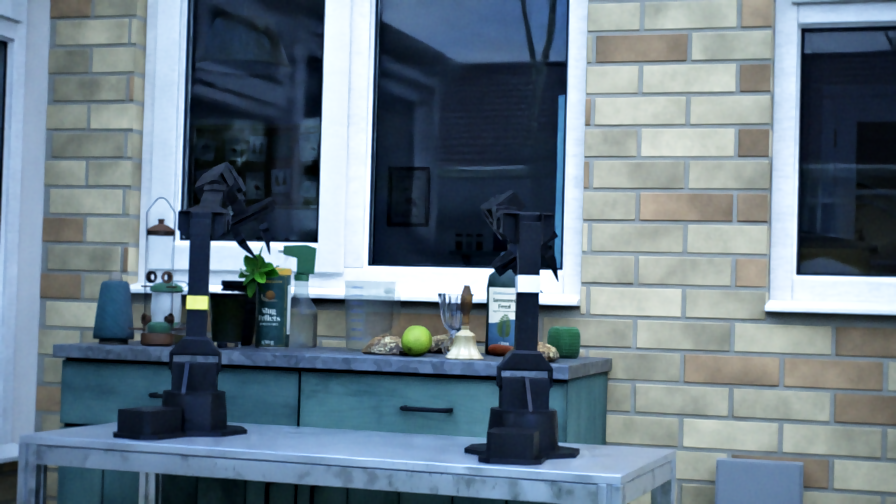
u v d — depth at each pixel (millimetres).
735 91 3406
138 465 2725
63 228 3909
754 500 3263
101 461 2752
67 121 3918
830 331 3320
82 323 3881
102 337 3408
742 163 3392
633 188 3466
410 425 3131
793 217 3405
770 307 3326
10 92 3909
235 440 2816
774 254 3411
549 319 3511
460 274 3632
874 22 3375
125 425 2799
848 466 3297
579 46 3566
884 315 3290
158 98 3878
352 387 3173
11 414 3923
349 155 3730
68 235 3904
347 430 3084
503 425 2678
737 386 3379
